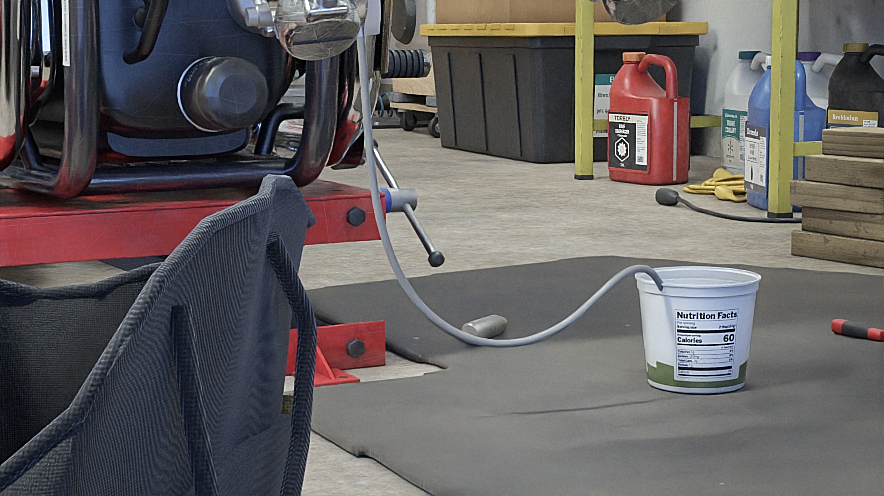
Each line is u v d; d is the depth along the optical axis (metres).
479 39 4.340
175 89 1.530
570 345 1.743
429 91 5.161
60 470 0.704
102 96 1.504
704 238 2.649
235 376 0.865
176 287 0.780
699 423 1.397
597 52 4.106
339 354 1.646
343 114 1.606
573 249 2.531
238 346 0.857
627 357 1.677
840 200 2.356
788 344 1.740
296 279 0.922
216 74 1.476
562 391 1.521
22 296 1.103
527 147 4.152
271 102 1.577
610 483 1.215
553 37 4.048
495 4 4.258
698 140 4.374
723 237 2.659
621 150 3.597
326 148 1.564
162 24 1.520
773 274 2.202
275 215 0.933
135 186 1.551
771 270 2.237
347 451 1.328
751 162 3.098
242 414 0.908
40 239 1.492
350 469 1.279
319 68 1.533
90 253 1.514
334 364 1.645
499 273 2.232
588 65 3.642
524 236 2.693
